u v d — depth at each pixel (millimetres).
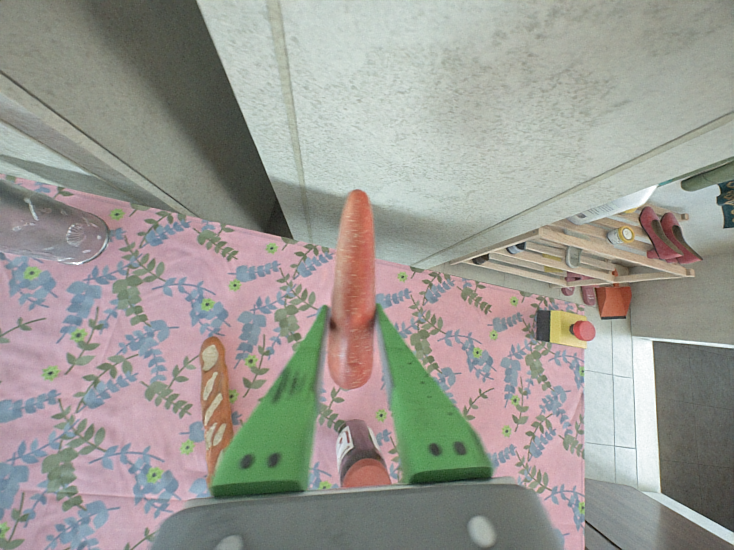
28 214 285
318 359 130
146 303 389
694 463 1576
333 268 455
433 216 528
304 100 290
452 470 81
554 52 198
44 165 406
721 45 175
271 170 463
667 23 169
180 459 363
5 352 346
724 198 821
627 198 738
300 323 427
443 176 384
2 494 321
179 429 369
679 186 921
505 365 487
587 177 328
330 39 219
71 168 397
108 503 340
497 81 228
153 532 343
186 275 407
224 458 83
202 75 511
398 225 613
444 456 84
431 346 465
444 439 89
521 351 498
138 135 393
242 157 776
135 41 355
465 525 63
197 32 471
